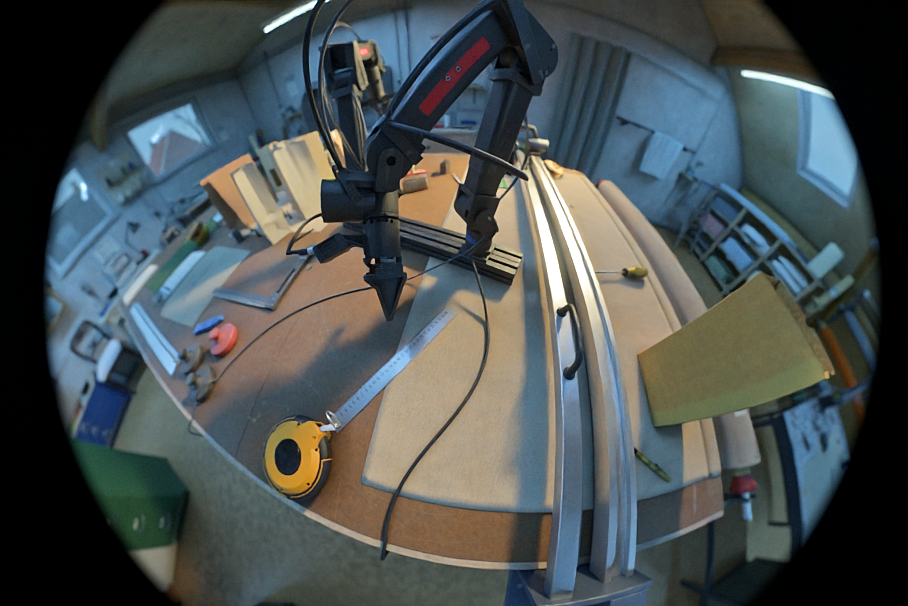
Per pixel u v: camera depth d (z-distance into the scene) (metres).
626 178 2.172
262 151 0.669
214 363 0.288
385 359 0.338
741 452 0.171
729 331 0.155
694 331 0.214
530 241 0.545
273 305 0.384
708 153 1.413
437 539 0.175
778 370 0.080
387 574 0.494
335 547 0.541
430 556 0.160
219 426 0.215
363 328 0.373
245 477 0.644
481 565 0.152
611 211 0.716
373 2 0.924
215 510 0.442
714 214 1.986
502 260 0.436
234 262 0.498
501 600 0.423
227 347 0.305
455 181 0.801
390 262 0.219
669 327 0.378
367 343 0.355
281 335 0.351
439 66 0.149
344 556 0.519
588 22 0.906
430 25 1.181
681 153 1.602
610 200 0.895
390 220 0.268
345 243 0.251
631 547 0.117
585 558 0.143
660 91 1.178
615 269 0.495
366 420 0.273
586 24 0.930
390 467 0.233
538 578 0.127
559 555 0.123
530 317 0.395
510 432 0.270
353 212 0.236
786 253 0.997
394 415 0.281
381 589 0.436
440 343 0.360
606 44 0.974
